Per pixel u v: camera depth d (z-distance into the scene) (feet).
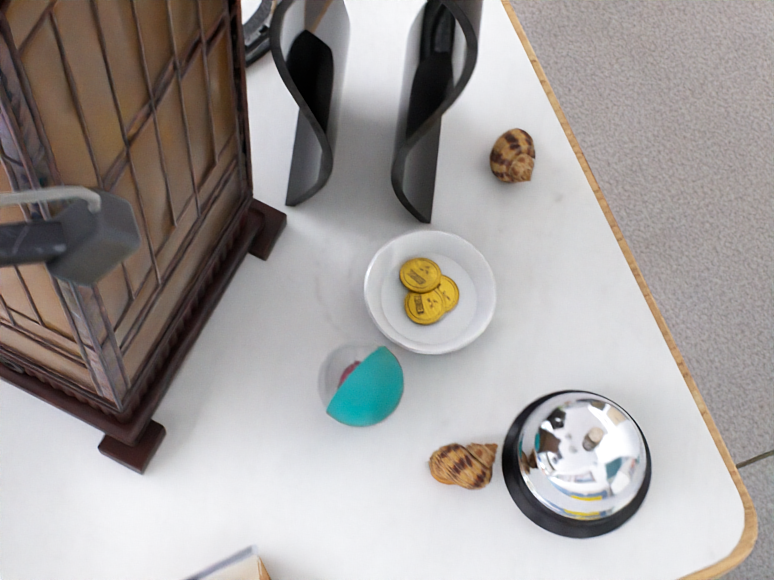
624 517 2.731
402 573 2.680
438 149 2.982
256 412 2.770
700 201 5.701
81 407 2.672
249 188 2.691
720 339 5.505
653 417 2.813
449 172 2.969
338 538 2.696
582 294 2.893
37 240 1.444
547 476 2.639
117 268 2.162
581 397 2.690
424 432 2.776
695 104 5.849
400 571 2.681
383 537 2.701
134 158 2.009
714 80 5.893
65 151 1.758
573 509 2.663
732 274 5.600
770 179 5.752
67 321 2.195
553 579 2.693
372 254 2.896
